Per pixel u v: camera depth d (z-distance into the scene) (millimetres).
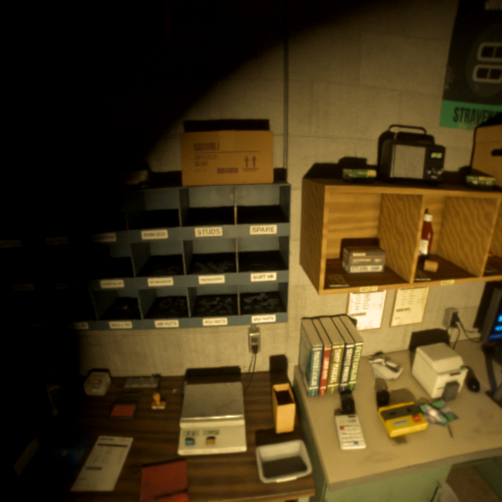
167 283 955
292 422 1026
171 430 1046
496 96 1075
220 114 997
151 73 915
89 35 847
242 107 998
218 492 823
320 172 1112
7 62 846
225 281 978
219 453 961
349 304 1314
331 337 1157
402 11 933
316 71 980
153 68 911
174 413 1129
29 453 883
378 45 965
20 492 802
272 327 1328
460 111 1080
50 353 1236
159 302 1175
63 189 1005
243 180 884
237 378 1345
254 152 859
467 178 1041
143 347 1280
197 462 922
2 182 963
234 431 1005
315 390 1192
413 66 1004
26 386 1283
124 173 891
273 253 1195
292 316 1316
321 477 929
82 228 881
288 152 1073
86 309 1063
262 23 902
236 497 810
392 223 1084
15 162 946
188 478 863
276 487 842
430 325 1452
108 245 1094
